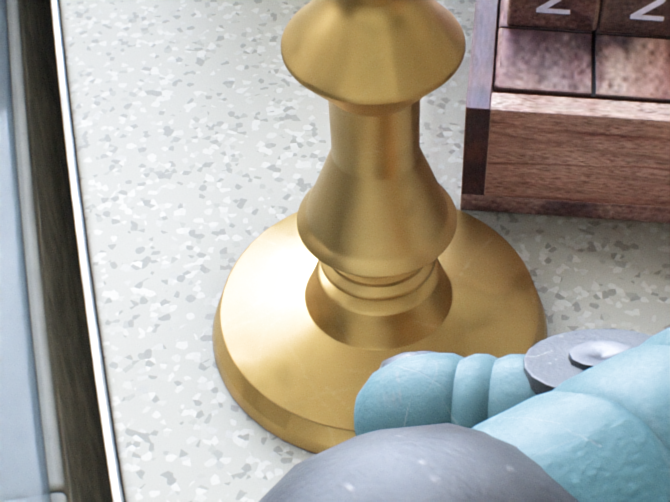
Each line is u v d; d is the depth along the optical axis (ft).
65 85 1.407
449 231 1.045
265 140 1.348
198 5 1.493
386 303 1.086
